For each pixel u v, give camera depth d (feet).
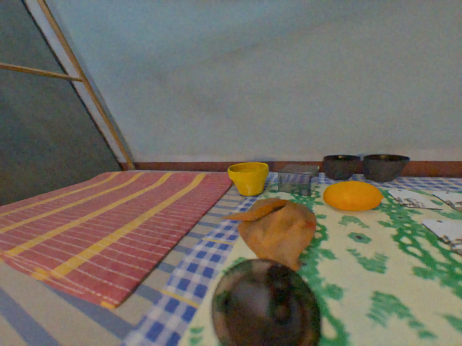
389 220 0.847
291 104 1.637
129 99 2.358
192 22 1.572
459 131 1.305
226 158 2.288
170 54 1.808
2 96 1.979
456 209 0.871
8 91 2.017
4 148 2.013
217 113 1.978
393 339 0.405
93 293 0.593
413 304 0.474
